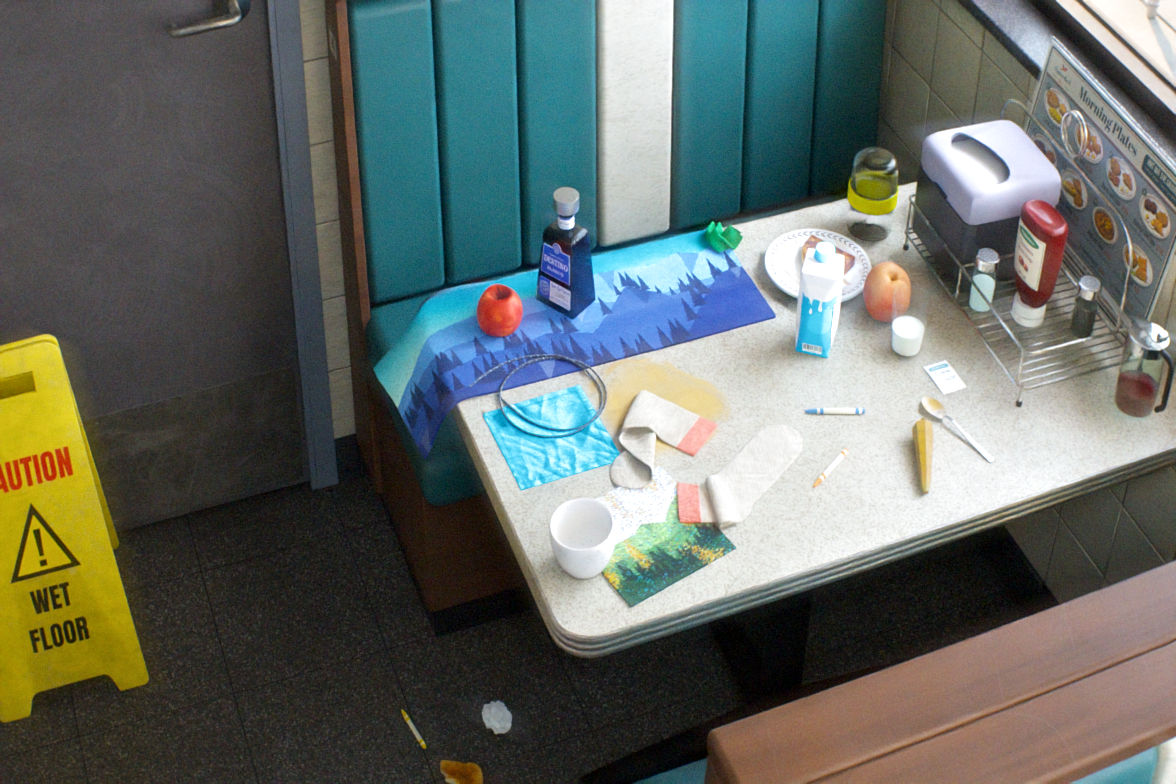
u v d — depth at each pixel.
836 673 3.239
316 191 3.203
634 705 3.181
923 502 2.454
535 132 3.180
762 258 2.864
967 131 2.770
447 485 2.976
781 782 1.716
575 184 3.269
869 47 3.368
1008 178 2.676
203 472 3.462
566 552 2.287
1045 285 2.619
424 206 3.168
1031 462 2.516
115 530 3.456
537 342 2.692
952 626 3.325
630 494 2.456
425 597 3.202
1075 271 2.759
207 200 3.136
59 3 2.818
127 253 3.129
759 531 2.410
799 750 1.745
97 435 3.315
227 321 3.294
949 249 2.727
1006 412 2.596
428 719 3.149
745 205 3.449
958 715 1.778
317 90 3.090
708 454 2.522
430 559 3.125
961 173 2.681
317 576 3.401
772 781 1.717
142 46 2.922
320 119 3.124
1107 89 2.875
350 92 2.991
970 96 3.189
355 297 3.232
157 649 3.253
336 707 3.164
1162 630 1.862
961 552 3.470
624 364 2.664
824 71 3.358
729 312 2.754
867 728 1.766
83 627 3.102
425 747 3.100
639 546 2.383
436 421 2.607
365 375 3.288
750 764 1.732
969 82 3.182
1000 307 2.781
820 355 2.681
